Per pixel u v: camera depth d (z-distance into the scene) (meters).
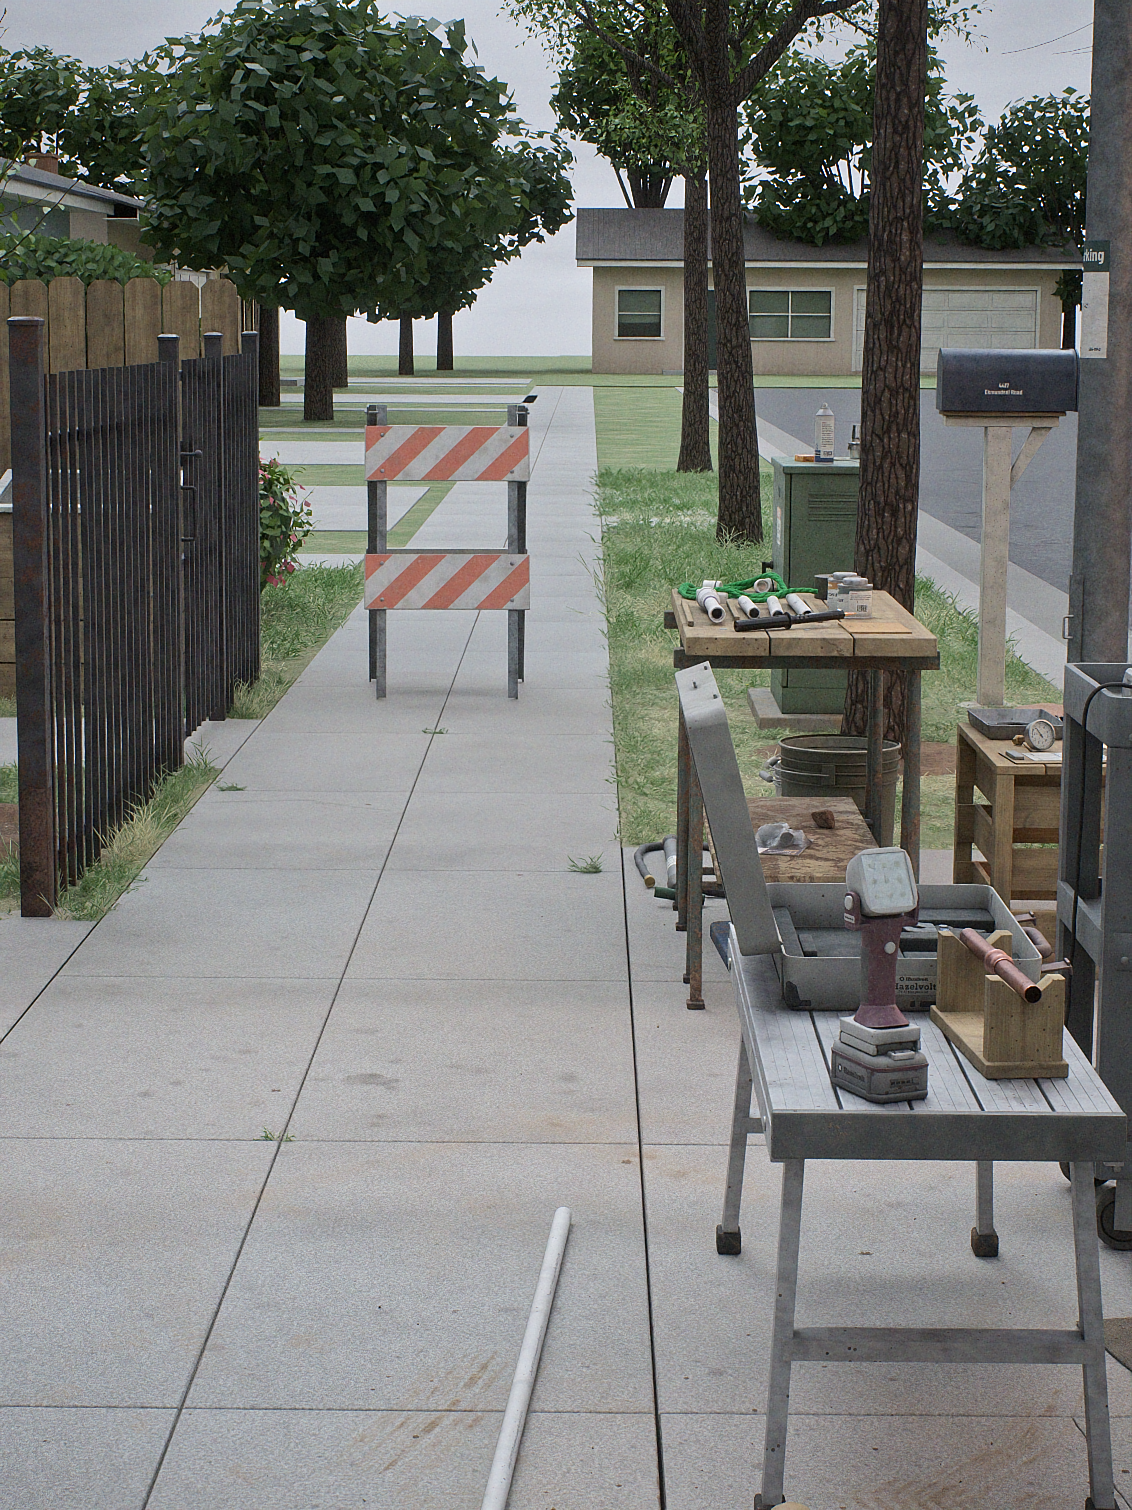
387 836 7.790
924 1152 3.256
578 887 7.107
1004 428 10.416
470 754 9.266
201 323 10.889
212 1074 5.330
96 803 7.404
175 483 8.823
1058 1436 3.623
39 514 6.585
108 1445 3.575
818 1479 3.484
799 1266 4.269
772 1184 4.673
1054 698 10.803
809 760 6.916
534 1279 4.203
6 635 10.439
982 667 10.546
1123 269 7.936
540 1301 4.031
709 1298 4.126
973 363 10.350
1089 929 4.334
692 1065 5.416
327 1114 5.067
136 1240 4.369
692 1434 3.622
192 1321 4.018
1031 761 6.104
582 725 9.945
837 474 9.886
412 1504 3.403
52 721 6.764
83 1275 4.208
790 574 9.939
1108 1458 3.323
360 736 9.650
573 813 8.172
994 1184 4.681
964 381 10.353
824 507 9.899
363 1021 5.739
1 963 6.233
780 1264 3.338
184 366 8.965
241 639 10.551
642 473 24.762
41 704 6.650
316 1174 4.712
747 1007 3.785
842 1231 4.434
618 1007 5.869
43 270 11.258
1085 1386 3.344
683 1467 3.518
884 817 6.961
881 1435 3.623
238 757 9.172
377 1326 4.003
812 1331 3.352
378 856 7.500
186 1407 3.706
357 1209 4.528
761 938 3.716
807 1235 4.414
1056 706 9.771
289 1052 5.493
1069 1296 4.145
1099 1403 3.326
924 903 4.207
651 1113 5.087
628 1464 3.526
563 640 12.575
